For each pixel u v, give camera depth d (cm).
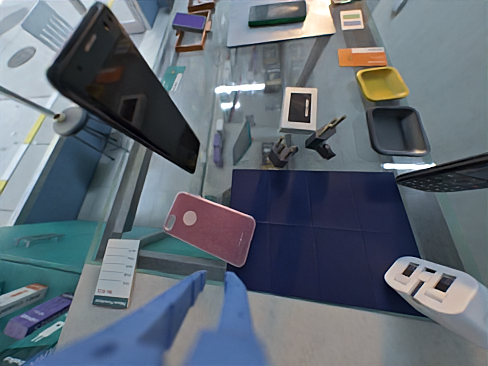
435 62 76.5
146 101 9.7
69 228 86.6
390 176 16.4
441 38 74.5
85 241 64.7
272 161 18.0
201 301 15.2
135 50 8.5
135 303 16.0
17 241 54.5
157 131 11.1
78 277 40.1
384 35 106.2
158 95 10.9
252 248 16.0
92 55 6.3
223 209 16.9
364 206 15.8
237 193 18.3
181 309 5.7
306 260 14.9
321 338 12.9
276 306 14.1
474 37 63.6
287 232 16.0
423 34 82.3
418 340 12.0
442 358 11.5
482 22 61.5
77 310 16.6
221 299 15.0
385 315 12.8
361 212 15.6
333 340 12.8
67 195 118.9
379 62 21.7
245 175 18.9
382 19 108.3
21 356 23.9
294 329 13.4
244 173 19.1
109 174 137.3
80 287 17.4
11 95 88.7
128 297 16.0
